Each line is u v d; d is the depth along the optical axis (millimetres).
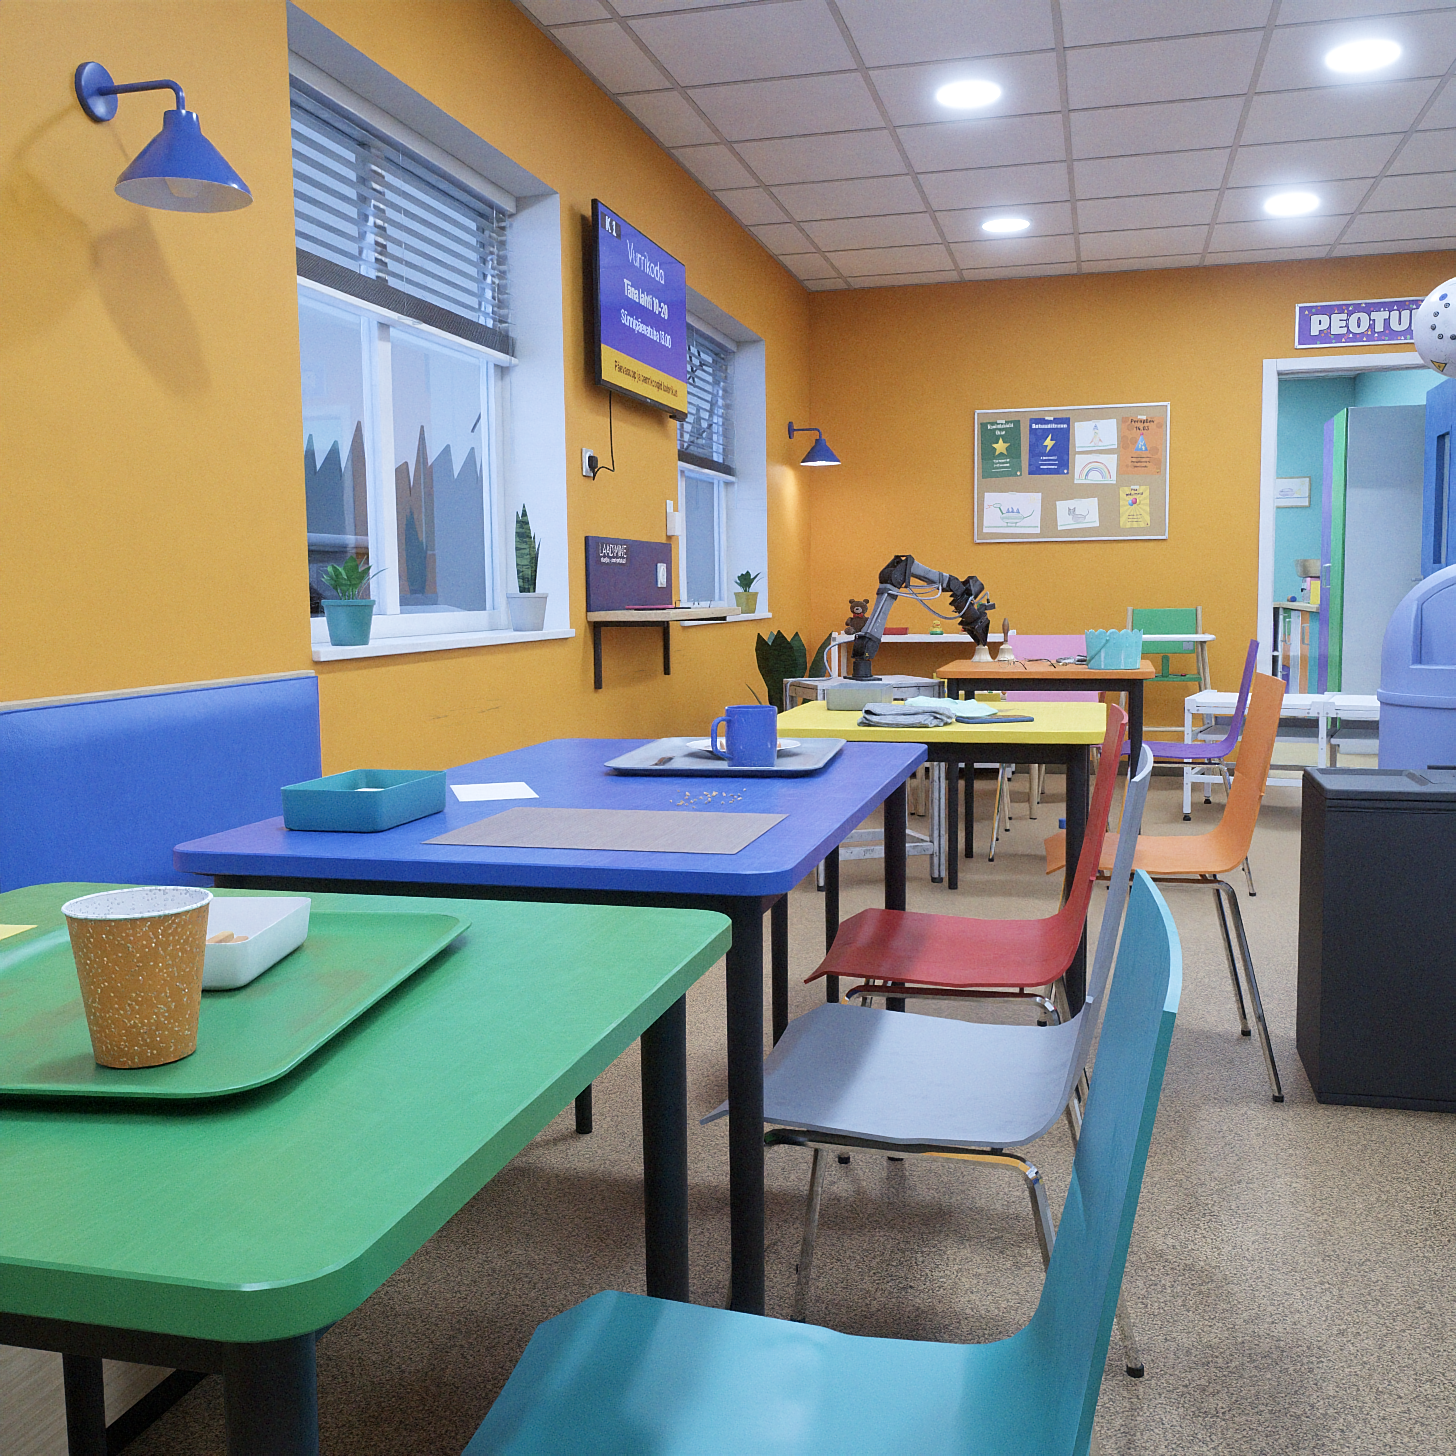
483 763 2347
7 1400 1507
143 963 826
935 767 4958
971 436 7794
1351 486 8459
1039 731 2763
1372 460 8418
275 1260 602
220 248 2697
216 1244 618
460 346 4053
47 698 2223
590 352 4620
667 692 5470
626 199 4945
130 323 2451
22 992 1006
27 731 2130
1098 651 4715
